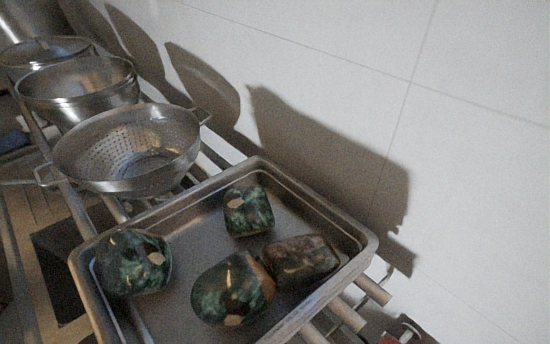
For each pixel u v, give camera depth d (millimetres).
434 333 514
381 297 447
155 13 684
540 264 300
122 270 359
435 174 336
